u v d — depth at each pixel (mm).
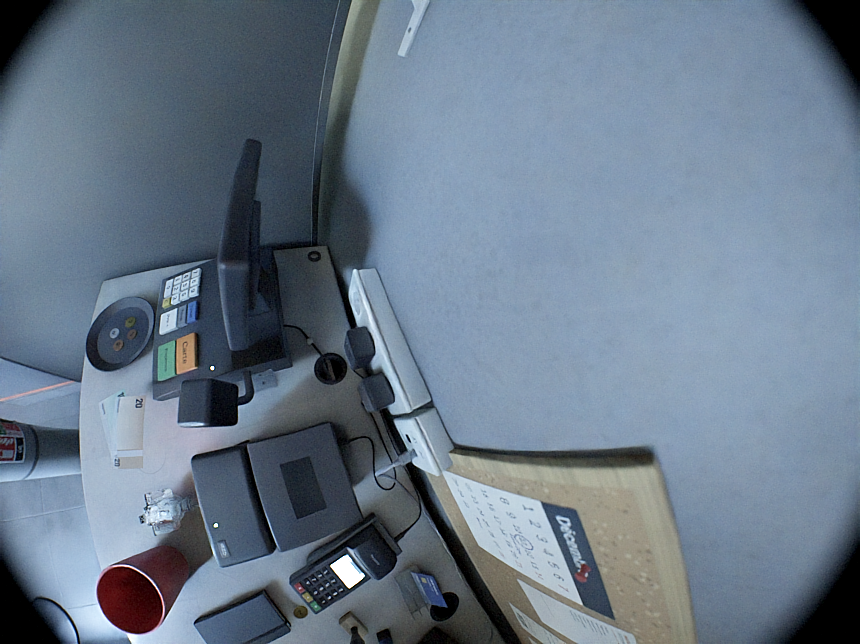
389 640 147
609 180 68
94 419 125
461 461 201
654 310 65
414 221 205
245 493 153
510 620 174
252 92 179
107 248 185
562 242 95
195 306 268
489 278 143
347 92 302
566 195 87
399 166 205
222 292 135
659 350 65
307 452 210
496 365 154
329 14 131
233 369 256
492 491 163
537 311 117
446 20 95
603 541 74
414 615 200
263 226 404
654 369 67
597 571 73
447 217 164
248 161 171
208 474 142
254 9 88
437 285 196
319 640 125
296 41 147
